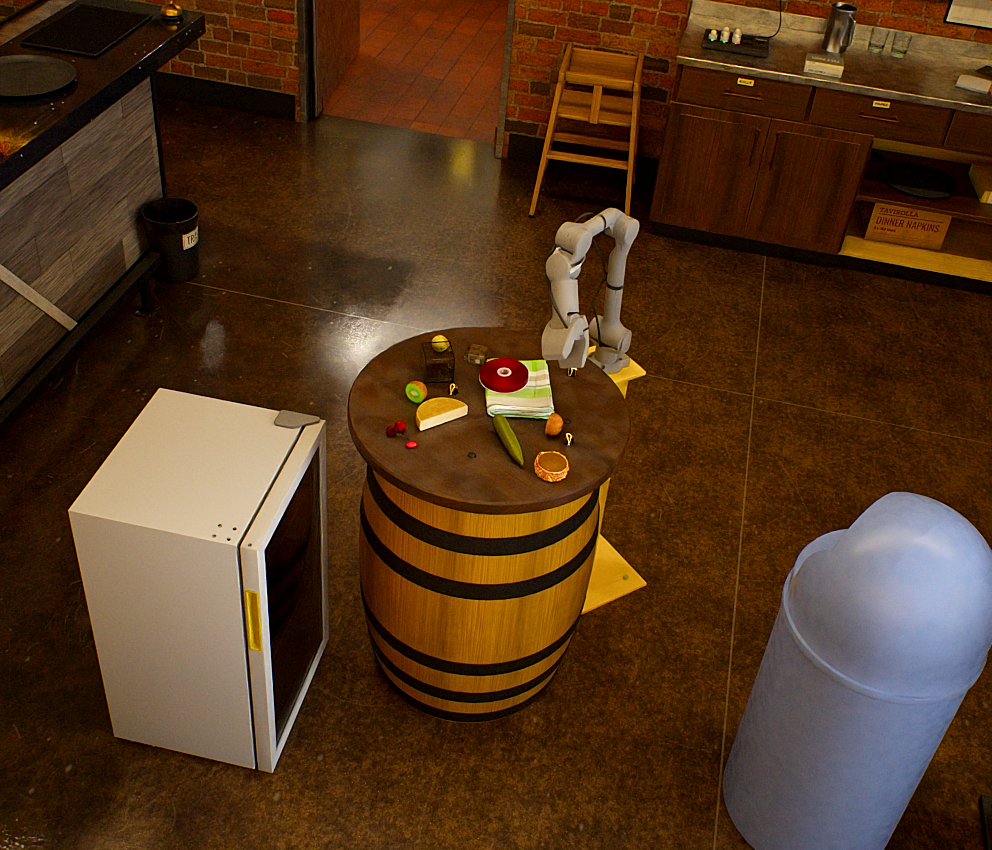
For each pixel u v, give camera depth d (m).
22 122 3.604
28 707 3.152
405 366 2.978
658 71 5.633
